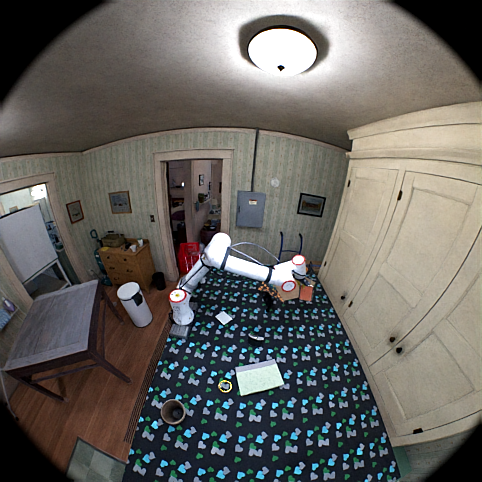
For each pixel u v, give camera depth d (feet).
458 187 0.869
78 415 1.562
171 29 0.559
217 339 2.862
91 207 5.989
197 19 0.496
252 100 2.625
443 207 1.182
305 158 5.430
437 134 0.952
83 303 3.014
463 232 0.879
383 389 1.676
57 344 1.705
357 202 3.443
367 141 2.665
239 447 1.147
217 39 0.832
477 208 0.638
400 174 1.934
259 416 1.592
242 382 2.029
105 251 5.874
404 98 0.999
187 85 1.877
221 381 2.076
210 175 13.978
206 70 1.480
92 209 6.054
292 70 1.164
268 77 1.669
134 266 6.341
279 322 3.381
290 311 3.700
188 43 0.837
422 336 1.336
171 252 7.702
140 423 1.155
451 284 1.036
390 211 2.324
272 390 1.995
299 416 1.561
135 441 0.890
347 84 1.339
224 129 4.822
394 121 1.639
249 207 6.137
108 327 4.897
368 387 1.786
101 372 3.176
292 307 3.826
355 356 2.452
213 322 3.237
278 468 0.863
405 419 0.931
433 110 0.793
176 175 16.574
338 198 6.234
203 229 11.660
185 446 1.050
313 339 2.949
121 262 6.225
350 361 2.368
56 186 3.493
